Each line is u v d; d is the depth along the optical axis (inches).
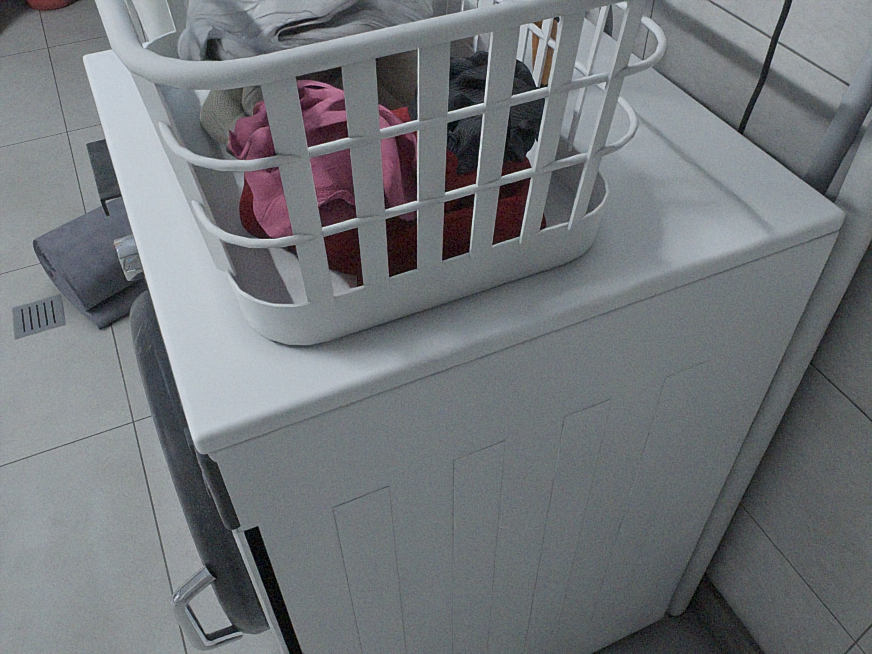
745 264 26.10
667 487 35.91
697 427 32.94
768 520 41.48
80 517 56.84
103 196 33.39
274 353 22.54
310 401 21.41
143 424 62.61
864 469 33.90
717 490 38.86
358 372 21.99
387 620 32.65
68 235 67.98
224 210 26.99
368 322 22.73
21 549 55.14
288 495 23.82
